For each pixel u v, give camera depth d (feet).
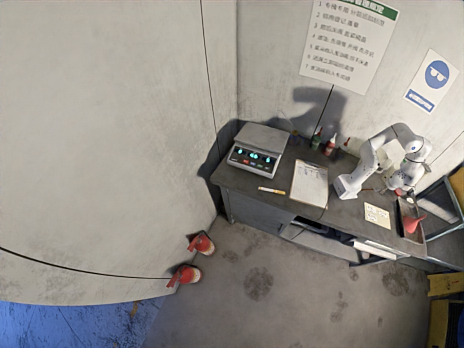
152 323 2.926
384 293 3.360
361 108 2.281
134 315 2.957
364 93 2.034
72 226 0.869
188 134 2.206
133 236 1.719
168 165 2.030
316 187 2.527
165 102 1.528
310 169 2.770
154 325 2.903
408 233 1.982
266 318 3.271
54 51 0.308
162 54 1.149
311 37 1.708
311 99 2.636
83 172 0.902
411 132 1.276
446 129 1.450
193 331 2.963
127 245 1.635
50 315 1.925
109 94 0.880
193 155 2.559
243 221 4.109
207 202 3.898
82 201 0.946
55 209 0.694
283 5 1.419
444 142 1.626
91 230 1.084
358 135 2.737
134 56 0.899
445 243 2.216
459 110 1.051
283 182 2.582
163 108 1.542
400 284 3.428
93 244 1.121
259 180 2.590
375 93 1.928
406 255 1.950
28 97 0.294
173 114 1.739
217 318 3.233
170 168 2.095
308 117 2.984
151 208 1.952
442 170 2.000
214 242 4.490
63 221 0.776
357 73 1.836
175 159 2.134
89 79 0.658
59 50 0.335
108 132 1.025
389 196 2.478
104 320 2.622
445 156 1.770
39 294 0.461
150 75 1.167
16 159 0.332
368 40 1.329
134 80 1.037
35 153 0.465
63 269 0.762
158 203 2.074
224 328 3.083
